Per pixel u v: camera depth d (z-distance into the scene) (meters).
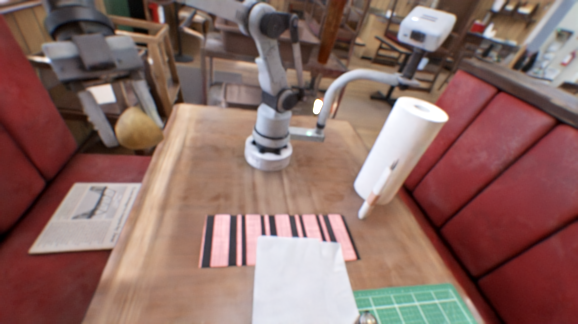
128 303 0.396
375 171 0.644
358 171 0.801
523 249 0.774
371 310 0.460
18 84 0.746
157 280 0.431
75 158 1.005
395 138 0.573
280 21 0.445
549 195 0.716
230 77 3.106
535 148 0.762
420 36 0.516
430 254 0.594
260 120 0.650
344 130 1.004
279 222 0.577
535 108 0.781
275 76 0.554
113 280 0.418
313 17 2.644
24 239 0.720
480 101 0.939
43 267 0.673
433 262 0.577
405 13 5.302
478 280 0.884
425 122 0.522
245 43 1.199
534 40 4.857
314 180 0.723
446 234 1.012
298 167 0.756
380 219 0.652
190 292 0.426
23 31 1.107
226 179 0.656
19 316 0.582
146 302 0.402
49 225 0.760
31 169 0.785
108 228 0.789
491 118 0.892
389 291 0.496
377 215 0.662
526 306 0.739
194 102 2.437
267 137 0.664
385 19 4.570
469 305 0.510
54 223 0.768
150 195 0.568
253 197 0.625
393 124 0.572
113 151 1.701
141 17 2.591
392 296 0.489
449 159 1.035
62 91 1.376
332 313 0.439
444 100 1.090
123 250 0.460
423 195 1.143
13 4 1.072
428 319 0.467
